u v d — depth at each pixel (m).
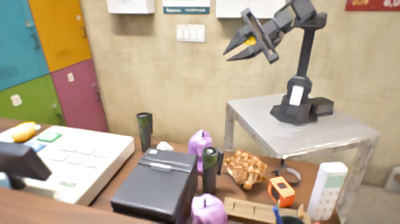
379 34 1.412
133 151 0.782
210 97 1.890
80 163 0.640
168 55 1.818
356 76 1.548
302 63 0.929
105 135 0.777
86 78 1.939
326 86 1.625
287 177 0.680
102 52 1.955
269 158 0.759
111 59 1.964
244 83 1.764
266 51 0.547
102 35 1.884
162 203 0.452
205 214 0.433
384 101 1.574
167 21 1.701
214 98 1.885
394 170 1.748
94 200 0.607
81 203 0.553
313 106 1.039
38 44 1.447
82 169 0.624
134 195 0.470
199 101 1.932
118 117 2.232
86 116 1.989
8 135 0.878
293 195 0.568
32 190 0.557
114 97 2.136
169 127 2.132
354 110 1.650
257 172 0.580
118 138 0.760
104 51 1.946
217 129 2.010
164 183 0.500
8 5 1.283
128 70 1.970
